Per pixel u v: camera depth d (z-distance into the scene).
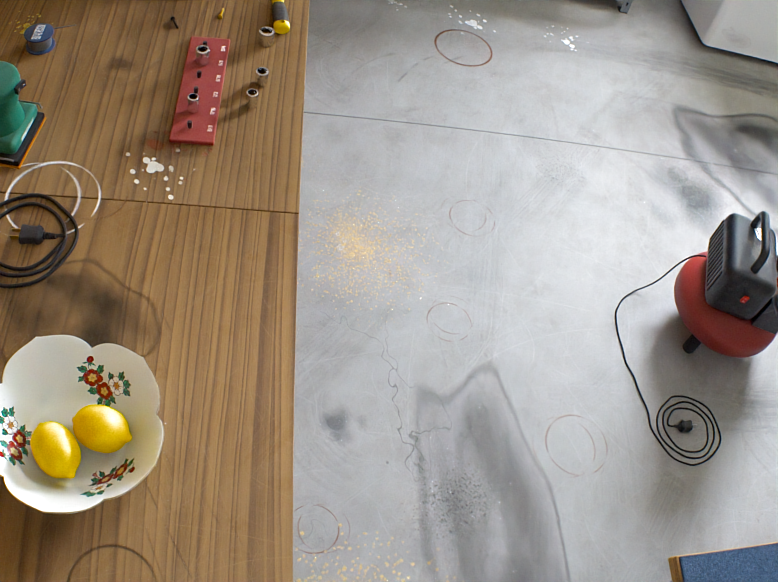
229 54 1.338
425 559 1.806
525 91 2.867
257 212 1.148
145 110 1.226
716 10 3.154
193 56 1.308
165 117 1.224
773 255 2.095
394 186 2.466
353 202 2.398
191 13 1.388
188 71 1.284
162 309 1.025
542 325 2.264
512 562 1.838
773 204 2.797
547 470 2.000
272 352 1.021
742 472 2.096
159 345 0.994
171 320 1.018
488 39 3.015
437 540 1.839
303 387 2.011
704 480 2.061
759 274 2.034
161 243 1.085
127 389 0.908
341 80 2.711
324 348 2.089
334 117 2.596
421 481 1.921
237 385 0.984
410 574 1.778
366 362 2.088
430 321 2.201
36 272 1.012
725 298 2.092
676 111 2.996
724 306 2.116
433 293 2.258
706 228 2.638
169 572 0.831
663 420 2.145
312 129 2.546
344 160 2.491
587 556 1.878
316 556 1.763
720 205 2.725
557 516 1.929
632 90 3.012
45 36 1.247
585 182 2.645
